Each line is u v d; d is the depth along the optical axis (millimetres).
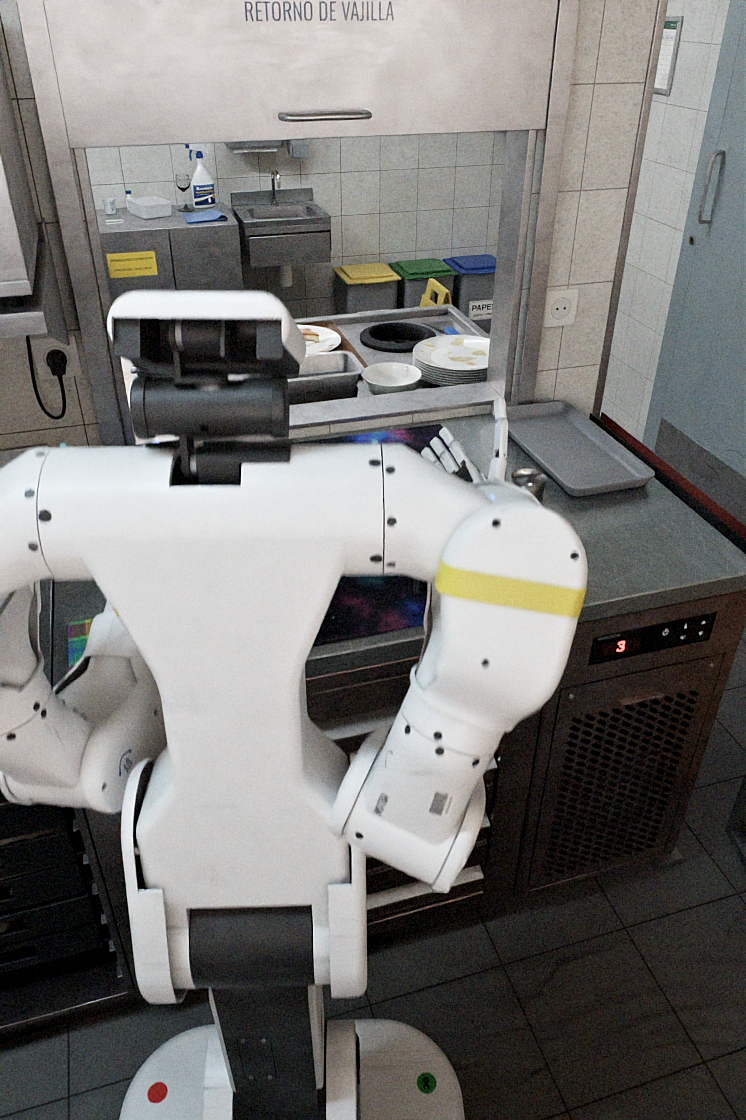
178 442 646
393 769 701
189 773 714
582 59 1665
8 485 613
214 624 649
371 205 4258
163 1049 1328
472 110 1633
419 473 626
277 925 803
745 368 2914
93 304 1612
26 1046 1694
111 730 805
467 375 2170
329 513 615
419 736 676
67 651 1305
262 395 604
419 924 1918
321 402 2006
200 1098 1269
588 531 1599
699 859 2064
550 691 636
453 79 1593
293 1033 927
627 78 1711
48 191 1517
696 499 1730
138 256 3624
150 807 744
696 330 3130
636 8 1644
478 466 1812
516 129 1677
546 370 2026
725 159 2845
